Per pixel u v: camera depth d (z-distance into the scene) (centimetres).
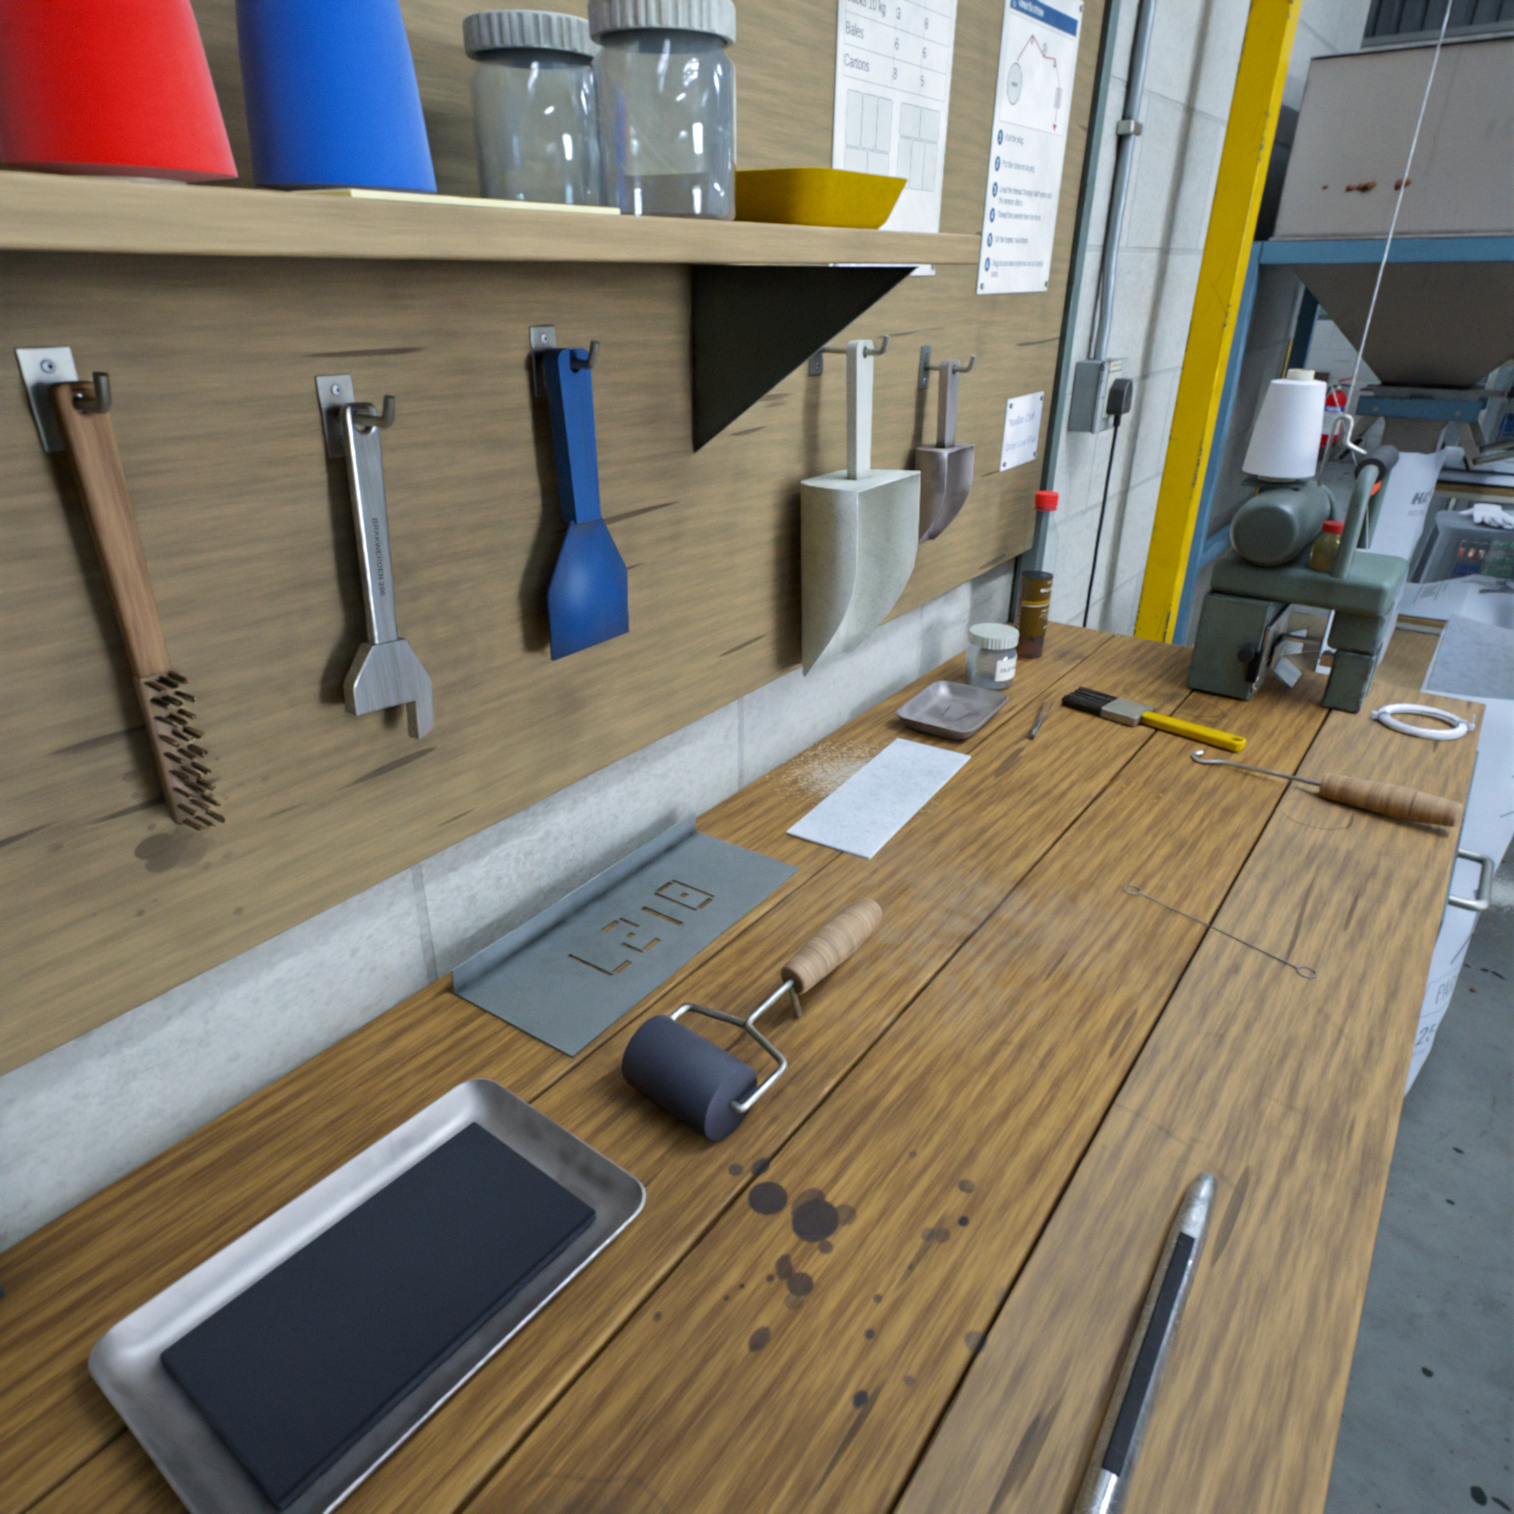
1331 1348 53.0
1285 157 222.3
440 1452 48.0
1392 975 80.6
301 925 68.2
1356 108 194.0
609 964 80.7
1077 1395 50.6
